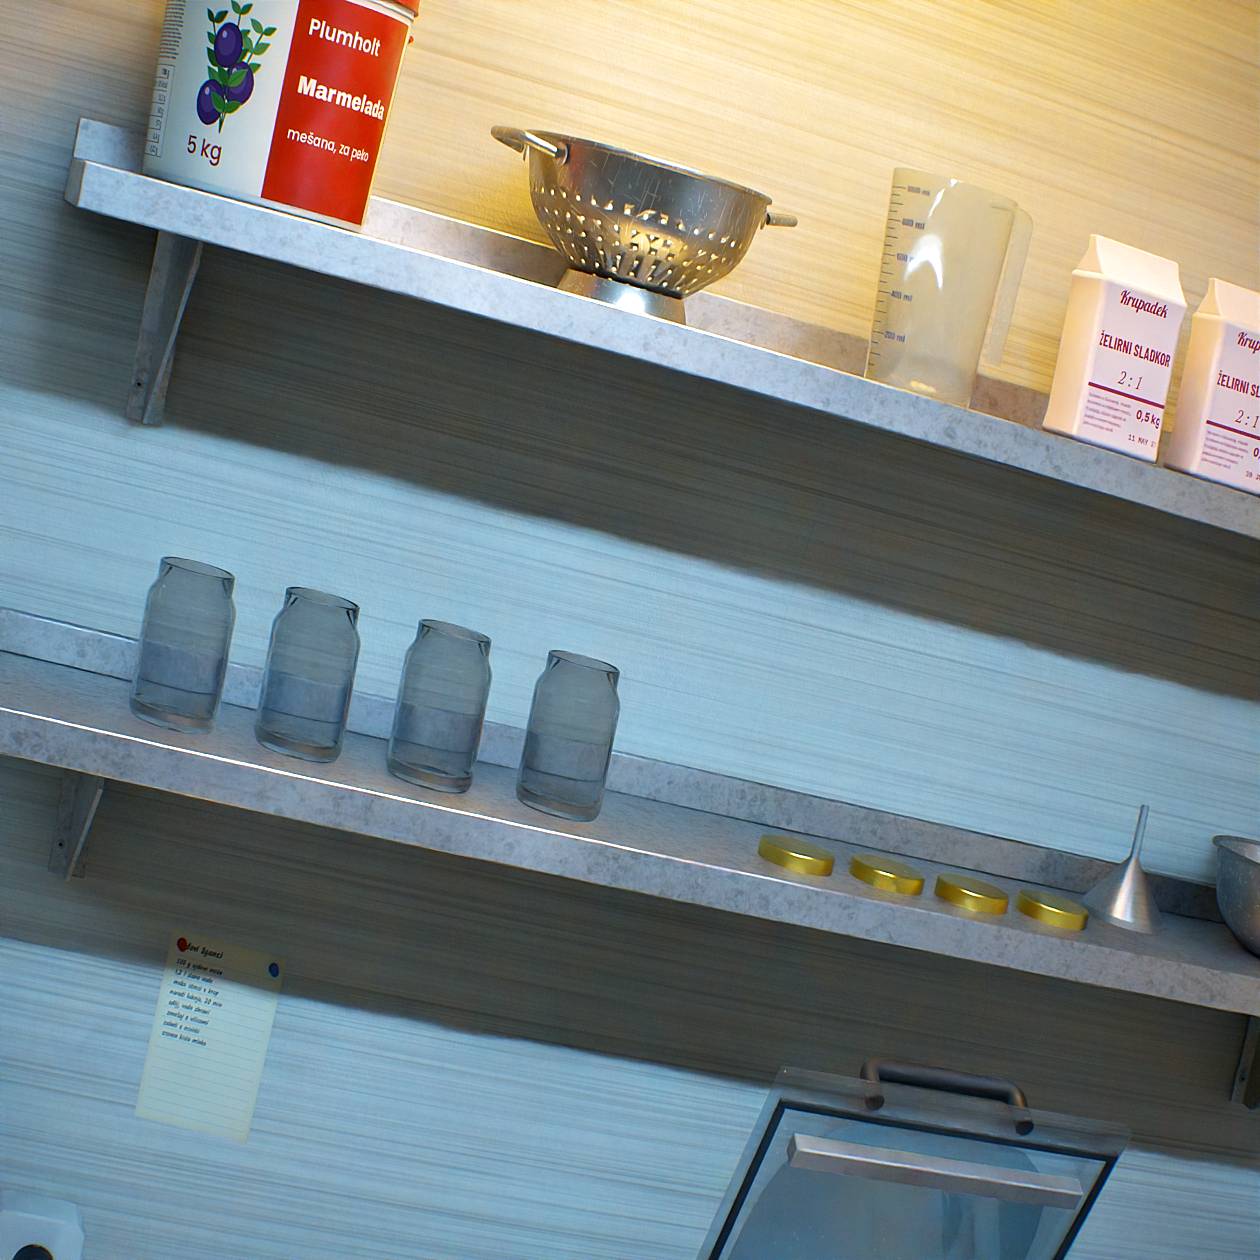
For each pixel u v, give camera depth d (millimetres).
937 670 2253
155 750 1837
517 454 2115
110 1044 2085
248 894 2102
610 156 1878
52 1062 2073
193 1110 2112
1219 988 2127
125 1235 2112
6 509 1999
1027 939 2066
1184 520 2304
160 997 2090
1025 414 2225
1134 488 2002
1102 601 2291
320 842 2113
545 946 2184
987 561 2252
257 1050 2121
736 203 1911
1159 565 2303
